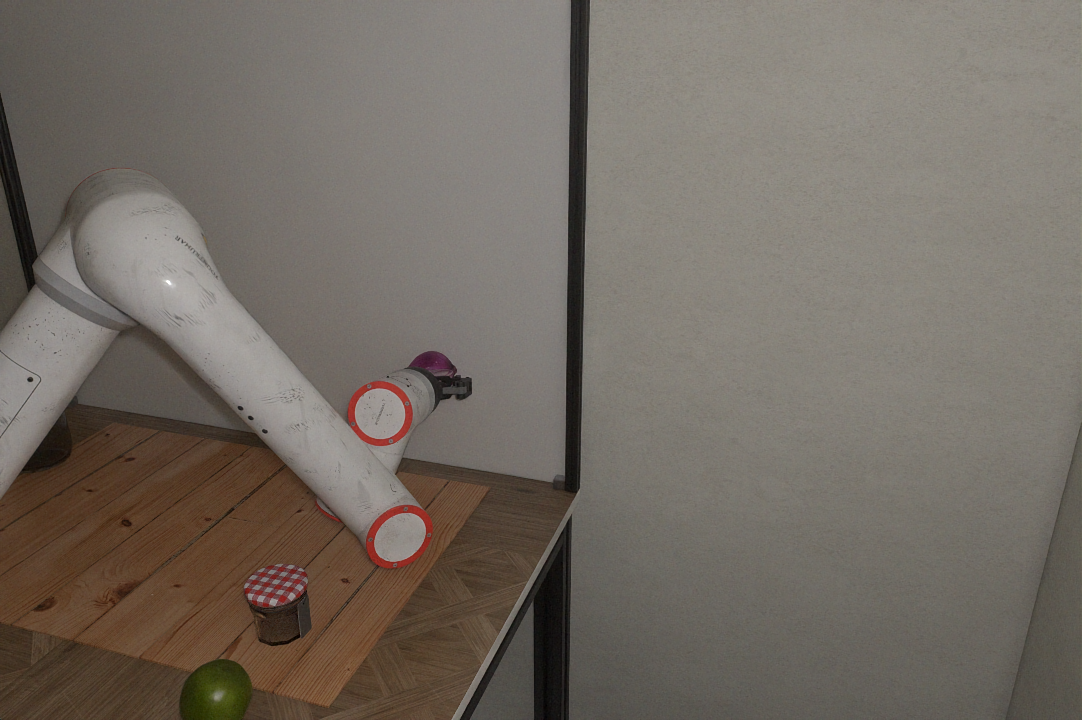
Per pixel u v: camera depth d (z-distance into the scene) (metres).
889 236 1.125
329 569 1.174
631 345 1.299
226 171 1.374
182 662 1.009
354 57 1.239
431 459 1.451
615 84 1.171
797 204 1.149
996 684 1.299
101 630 1.061
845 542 1.298
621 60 1.158
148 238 0.783
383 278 1.355
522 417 1.367
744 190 1.165
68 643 1.044
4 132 1.473
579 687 1.571
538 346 1.313
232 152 1.358
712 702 1.485
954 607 1.278
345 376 1.445
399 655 1.024
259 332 0.854
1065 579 1.113
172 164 1.401
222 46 1.298
